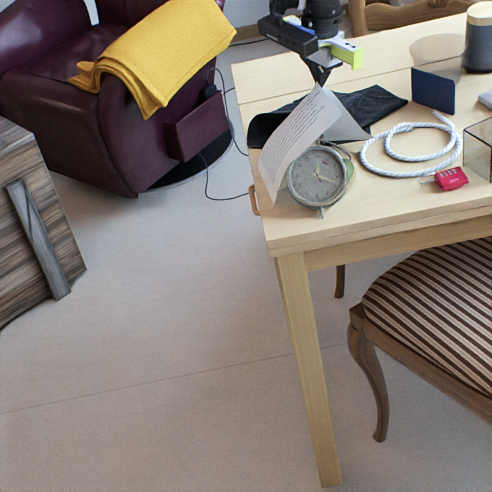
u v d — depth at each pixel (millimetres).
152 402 2153
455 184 1416
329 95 1472
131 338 2357
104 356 2320
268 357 2203
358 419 1994
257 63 1940
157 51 2463
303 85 1816
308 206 1440
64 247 2513
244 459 1962
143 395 2178
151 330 2368
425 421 1958
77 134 2651
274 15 1330
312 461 1924
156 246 2680
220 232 2678
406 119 1630
